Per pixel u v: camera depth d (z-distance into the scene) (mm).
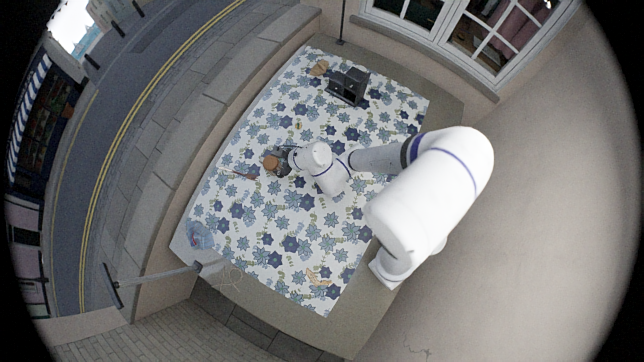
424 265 1404
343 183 833
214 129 1122
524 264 521
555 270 333
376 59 1257
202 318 1514
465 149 249
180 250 981
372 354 1222
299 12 1252
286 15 1243
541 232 491
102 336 425
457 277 954
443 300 950
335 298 950
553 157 513
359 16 1219
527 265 500
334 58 1249
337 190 816
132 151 2019
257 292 950
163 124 2095
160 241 1020
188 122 1034
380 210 246
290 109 1157
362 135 1127
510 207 771
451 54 1114
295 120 1142
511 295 507
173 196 989
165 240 1071
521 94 860
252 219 1027
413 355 841
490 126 1249
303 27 1260
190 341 1106
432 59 1254
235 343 1455
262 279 965
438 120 1163
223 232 1010
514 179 806
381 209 246
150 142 2042
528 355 232
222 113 1082
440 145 275
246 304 934
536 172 630
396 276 643
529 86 760
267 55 1140
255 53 1142
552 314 244
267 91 1185
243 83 1101
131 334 684
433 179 242
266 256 990
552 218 447
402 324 1176
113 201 1867
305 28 1330
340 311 937
